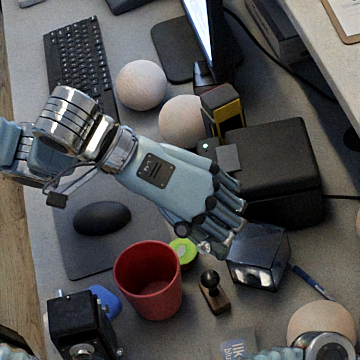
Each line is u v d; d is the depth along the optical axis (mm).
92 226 1387
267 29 1623
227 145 1307
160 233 1379
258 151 1290
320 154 1435
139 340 1246
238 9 1771
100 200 1457
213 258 1326
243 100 1568
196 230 986
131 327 1265
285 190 1252
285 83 1578
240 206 1009
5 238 2447
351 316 1125
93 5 1893
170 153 988
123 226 1405
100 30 1808
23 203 2533
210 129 1391
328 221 1331
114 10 1829
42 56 1794
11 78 1763
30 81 1741
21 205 2528
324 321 1094
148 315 1246
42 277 1368
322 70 1076
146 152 978
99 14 1862
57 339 1131
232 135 1325
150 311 1227
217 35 1361
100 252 1376
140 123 1580
